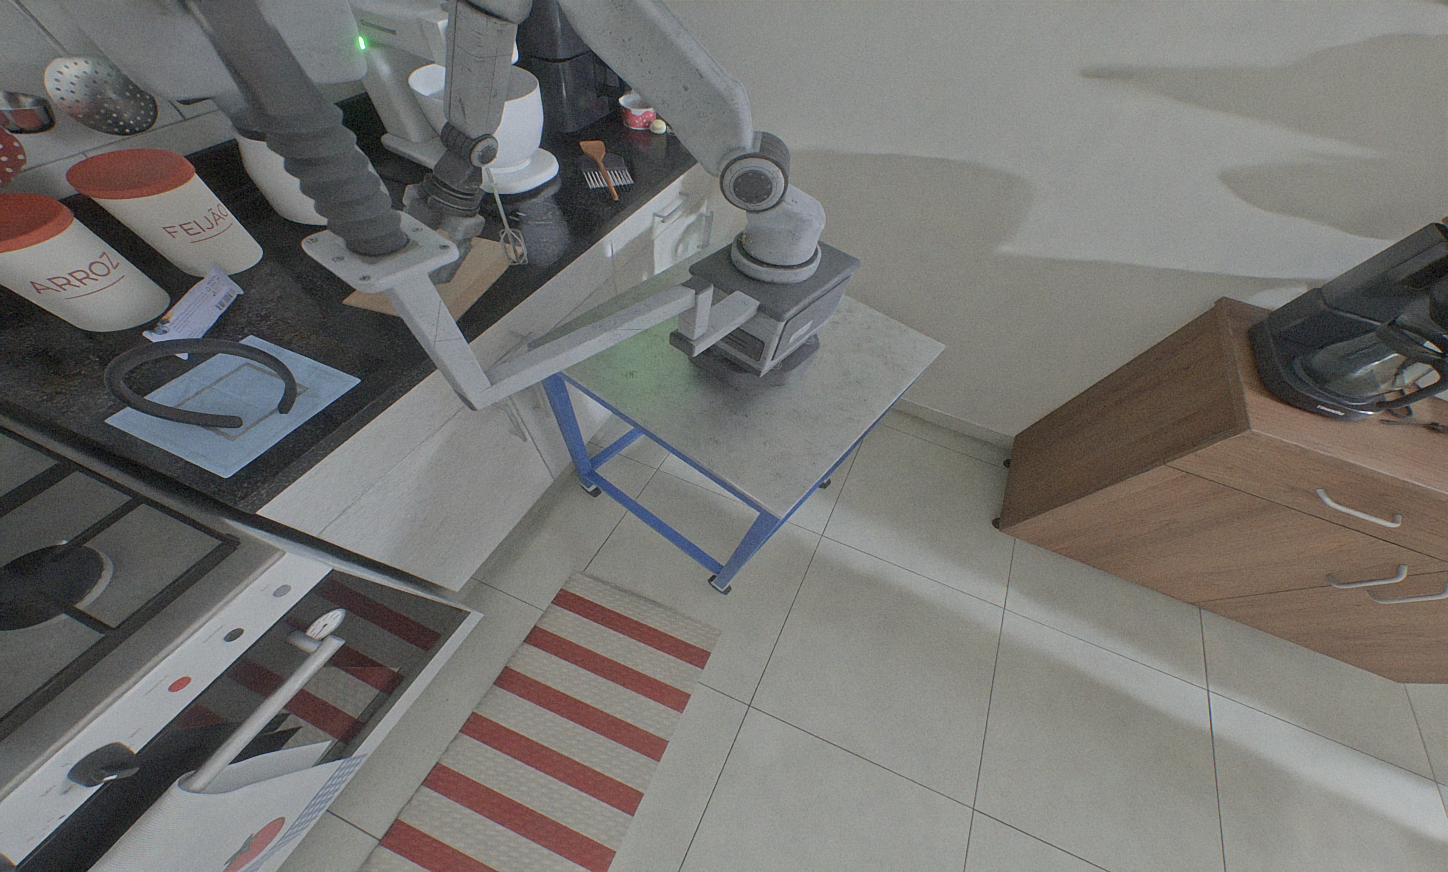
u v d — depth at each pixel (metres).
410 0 0.754
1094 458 1.216
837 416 0.802
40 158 0.670
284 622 0.596
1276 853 1.151
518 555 1.380
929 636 1.364
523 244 0.803
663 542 1.446
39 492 0.536
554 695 1.186
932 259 1.281
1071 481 1.256
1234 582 1.232
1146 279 1.116
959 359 1.529
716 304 0.629
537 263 0.827
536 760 1.109
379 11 0.744
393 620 0.818
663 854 1.040
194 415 0.554
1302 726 1.325
